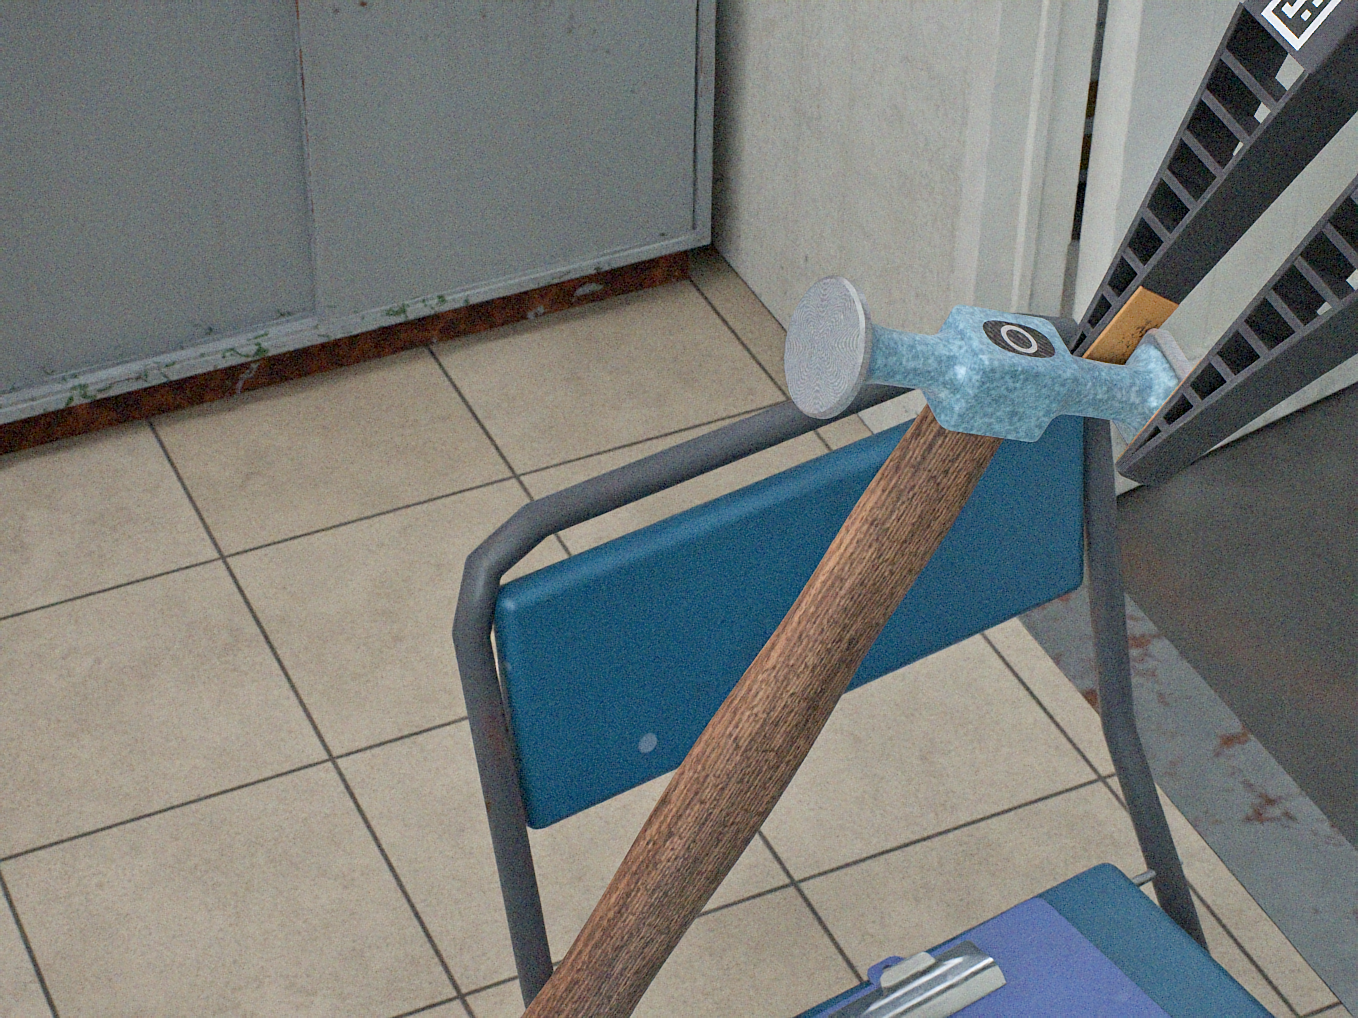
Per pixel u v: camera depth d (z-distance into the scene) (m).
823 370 0.736
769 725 0.828
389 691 2.640
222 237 2.854
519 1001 2.359
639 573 1.611
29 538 2.799
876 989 1.757
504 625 1.579
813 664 0.815
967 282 2.661
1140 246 0.796
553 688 1.611
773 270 3.062
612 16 2.873
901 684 2.655
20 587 2.744
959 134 2.599
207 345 2.915
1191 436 0.770
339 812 2.521
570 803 1.653
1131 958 1.784
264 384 2.985
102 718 2.608
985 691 2.649
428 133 2.860
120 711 2.615
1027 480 1.751
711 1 2.908
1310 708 2.637
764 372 3.019
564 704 1.620
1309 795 2.552
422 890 2.451
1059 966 1.774
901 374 0.745
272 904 2.437
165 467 2.886
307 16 2.724
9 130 2.685
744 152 3.050
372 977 2.377
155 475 2.876
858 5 2.716
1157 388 0.782
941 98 2.613
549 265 3.020
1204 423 0.767
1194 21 2.530
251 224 2.860
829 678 0.821
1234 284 2.797
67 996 2.357
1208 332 2.814
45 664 2.662
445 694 2.638
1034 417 0.765
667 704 1.663
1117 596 1.823
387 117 2.829
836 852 2.491
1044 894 1.826
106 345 2.869
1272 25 0.772
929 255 2.718
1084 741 2.601
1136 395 0.781
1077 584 1.814
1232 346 0.762
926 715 2.624
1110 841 2.505
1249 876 2.474
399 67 2.801
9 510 2.831
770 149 2.987
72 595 2.736
